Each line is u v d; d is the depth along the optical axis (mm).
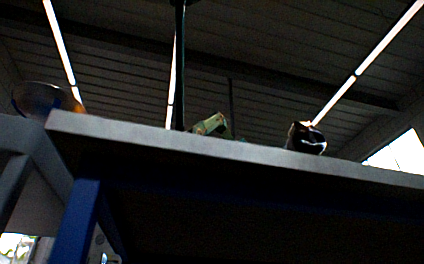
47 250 5543
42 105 783
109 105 4392
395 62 3517
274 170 451
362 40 3259
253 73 3586
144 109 4493
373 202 523
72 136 378
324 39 3250
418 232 762
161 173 433
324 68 3631
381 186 499
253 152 437
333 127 4757
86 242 353
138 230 808
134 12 3037
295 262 1240
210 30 3216
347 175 466
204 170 457
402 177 503
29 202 641
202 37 3275
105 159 415
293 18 3032
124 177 411
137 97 4214
